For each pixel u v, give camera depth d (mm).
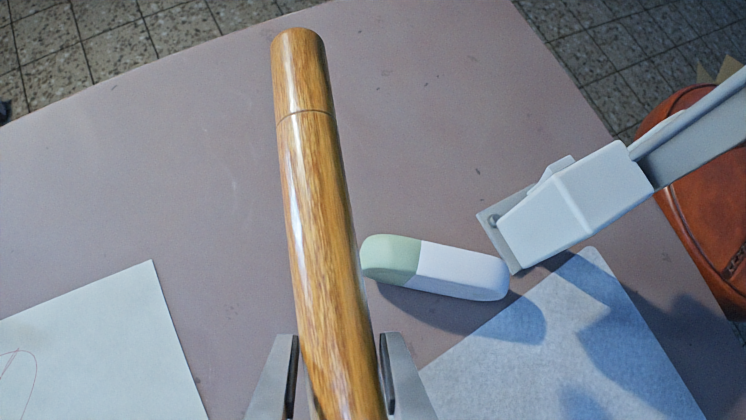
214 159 412
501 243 427
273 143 428
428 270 347
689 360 428
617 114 1742
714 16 2149
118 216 379
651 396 404
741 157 644
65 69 1398
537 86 509
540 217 271
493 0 545
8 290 339
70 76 1393
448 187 444
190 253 380
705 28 2088
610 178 251
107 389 330
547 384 392
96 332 343
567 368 400
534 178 465
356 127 449
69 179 381
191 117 422
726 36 2109
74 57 1419
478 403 376
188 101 427
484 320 406
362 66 475
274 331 372
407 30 503
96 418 321
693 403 409
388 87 471
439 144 459
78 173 384
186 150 410
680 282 457
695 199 600
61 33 1441
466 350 390
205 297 371
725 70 1680
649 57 1905
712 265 575
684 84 1894
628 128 1728
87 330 342
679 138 231
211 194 401
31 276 347
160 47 1487
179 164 405
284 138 175
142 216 383
